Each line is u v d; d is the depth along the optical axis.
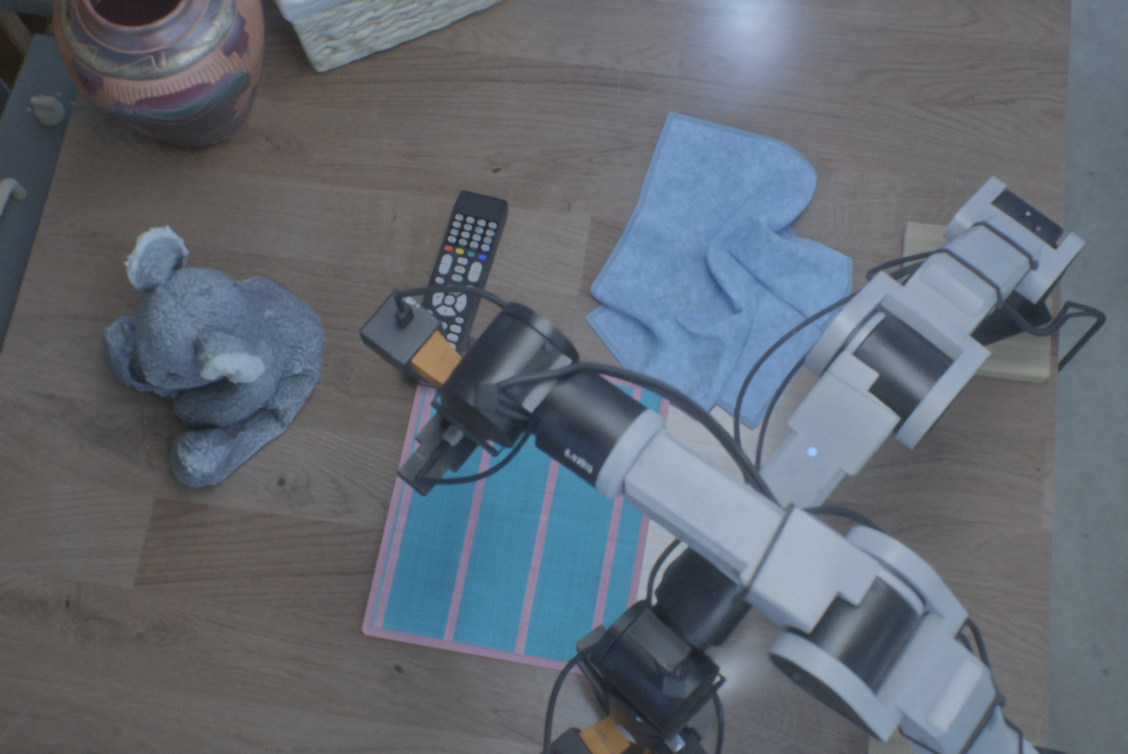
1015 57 1.359
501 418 0.817
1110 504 1.946
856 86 1.351
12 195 1.506
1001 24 1.371
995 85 1.349
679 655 0.912
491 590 1.191
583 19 1.380
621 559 1.198
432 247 1.302
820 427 0.899
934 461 1.226
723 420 1.242
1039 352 1.240
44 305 1.288
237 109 1.262
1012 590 1.188
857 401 0.893
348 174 1.328
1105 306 2.044
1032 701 1.158
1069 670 1.872
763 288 1.280
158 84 1.171
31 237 1.498
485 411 0.813
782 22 1.376
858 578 0.779
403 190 1.321
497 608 1.186
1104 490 1.953
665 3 1.385
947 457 1.227
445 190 1.321
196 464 1.169
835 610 0.785
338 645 1.181
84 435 1.246
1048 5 1.377
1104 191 2.105
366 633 1.180
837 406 0.896
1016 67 1.355
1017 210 1.120
